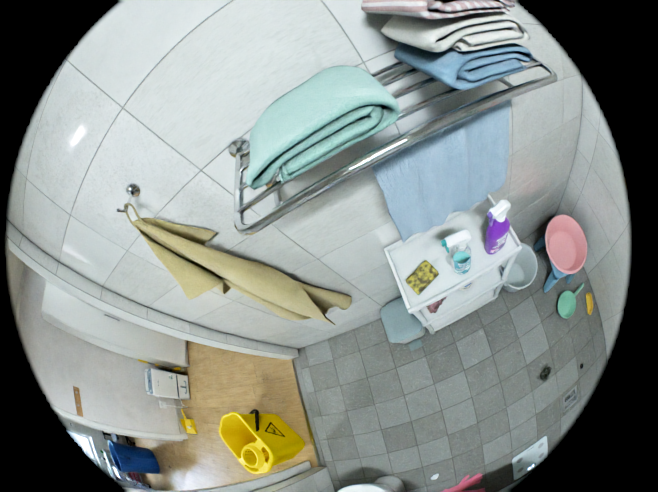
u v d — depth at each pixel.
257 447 1.144
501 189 0.790
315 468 1.244
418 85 0.300
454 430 1.013
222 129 0.442
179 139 0.427
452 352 1.281
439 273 0.793
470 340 1.251
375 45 0.352
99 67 0.211
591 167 0.554
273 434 1.327
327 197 0.663
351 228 0.789
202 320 1.112
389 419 1.268
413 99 0.464
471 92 0.448
